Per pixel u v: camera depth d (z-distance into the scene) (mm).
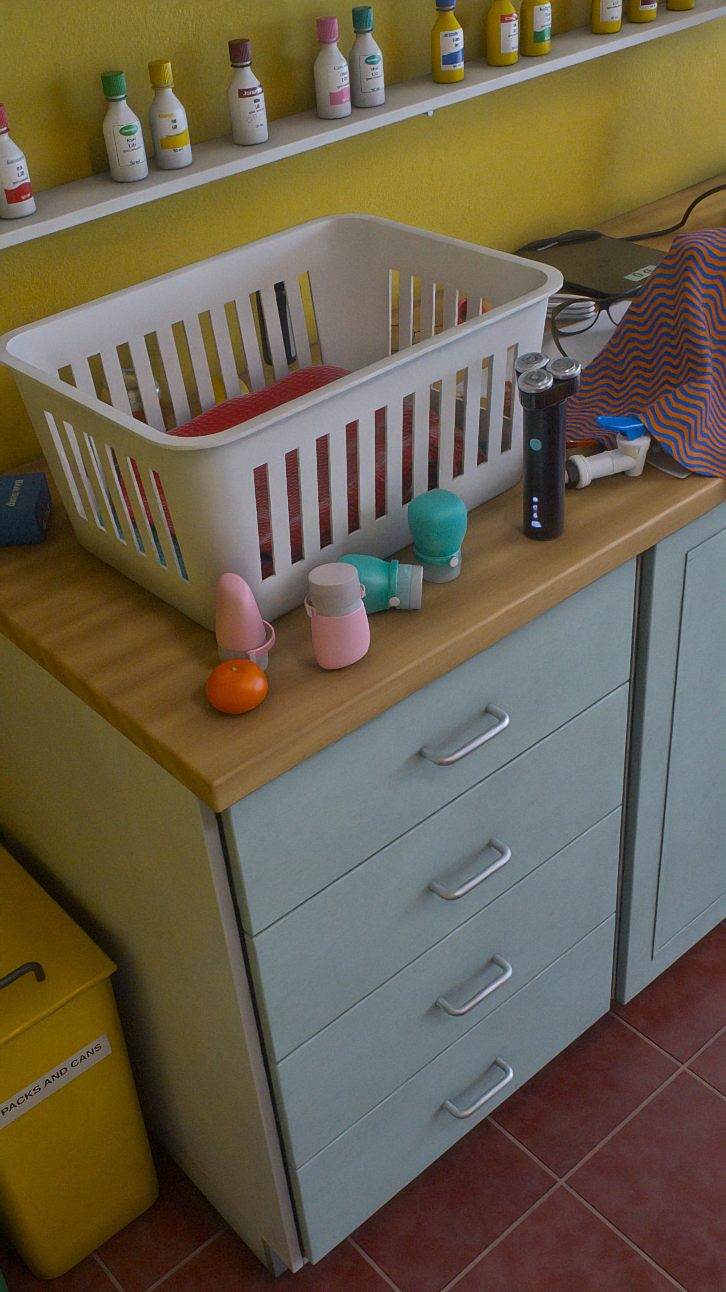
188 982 1367
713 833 1798
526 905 1531
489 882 1452
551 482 1269
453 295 1405
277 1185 1460
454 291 1402
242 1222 1652
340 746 1177
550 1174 1737
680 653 1518
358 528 1281
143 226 1510
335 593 1119
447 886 1397
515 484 1398
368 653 1181
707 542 1453
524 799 1428
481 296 1375
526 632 1297
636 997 1953
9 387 1483
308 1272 1654
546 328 1726
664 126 2039
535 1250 1654
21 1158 1514
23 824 1606
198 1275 1662
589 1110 1807
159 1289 1651
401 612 1229
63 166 1415
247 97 1452
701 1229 1659
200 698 1148
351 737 1182
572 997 1718
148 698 1153
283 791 1151
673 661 1520
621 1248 1647
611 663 1429
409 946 1397
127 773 1218
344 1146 1484
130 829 1287
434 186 1778
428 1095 1566
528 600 1239
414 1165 1619
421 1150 1614
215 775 1064
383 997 1405
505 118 1812
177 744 1100
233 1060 1368
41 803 1498
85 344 1325
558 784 1463
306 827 1194
